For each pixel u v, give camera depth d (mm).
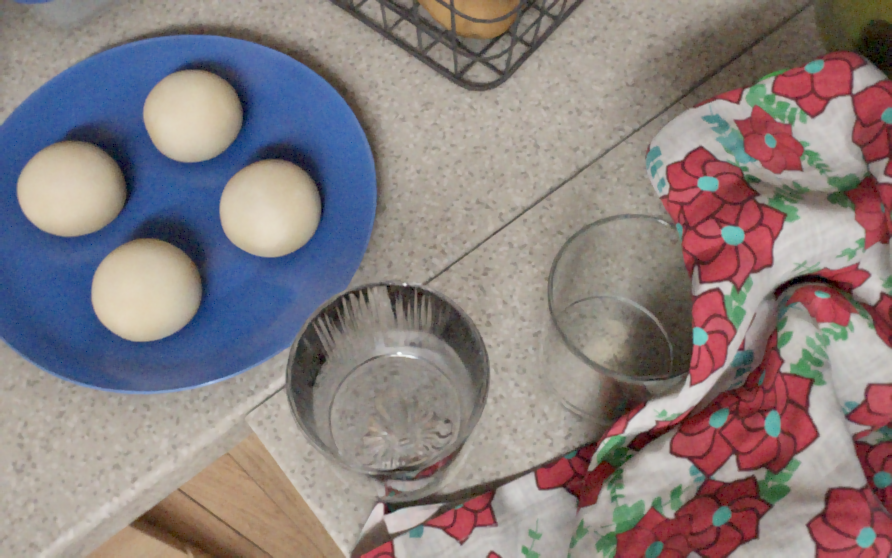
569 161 531
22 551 435
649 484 380
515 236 510
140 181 517
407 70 559
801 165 417
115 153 525
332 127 522
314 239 497
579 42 569
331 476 452
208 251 498
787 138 424
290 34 571
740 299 376
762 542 330
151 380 452
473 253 505
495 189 523
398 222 513
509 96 551
